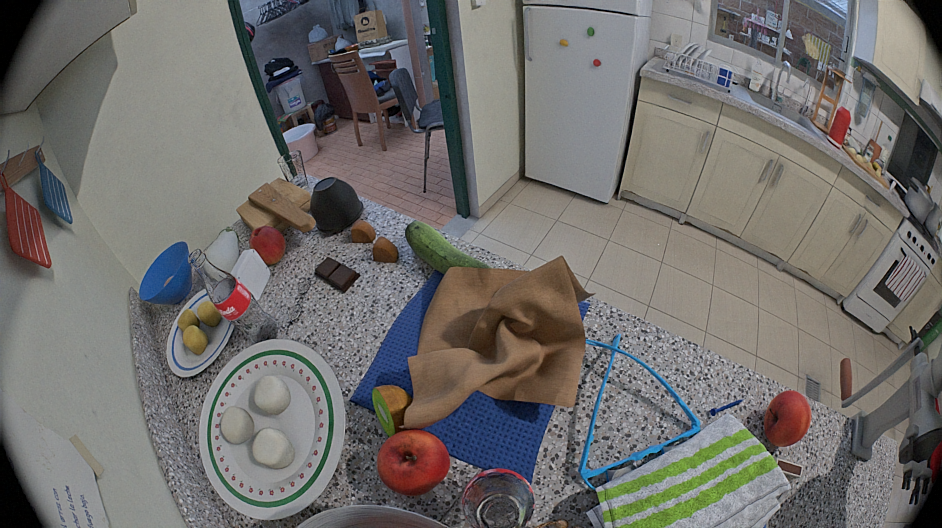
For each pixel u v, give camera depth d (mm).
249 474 245
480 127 1531
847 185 772
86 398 119
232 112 575
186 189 545
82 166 255
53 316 110
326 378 324
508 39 1388
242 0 1830
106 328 241
